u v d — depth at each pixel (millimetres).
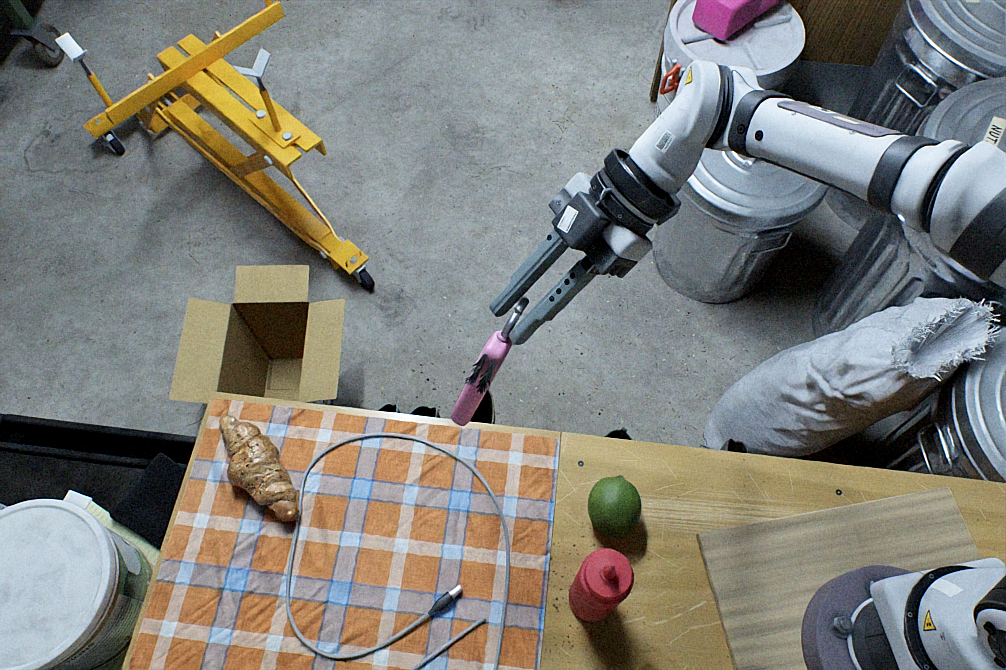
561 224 583
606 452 922
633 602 842
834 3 1983
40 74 2428
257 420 939
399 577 852
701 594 846
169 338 1989
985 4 1607
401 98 2387
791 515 876
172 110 2240
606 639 824
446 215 2178
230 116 1718
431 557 862
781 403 1599
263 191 2103
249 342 1807
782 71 1806
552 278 2080
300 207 2078
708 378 1943
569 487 902
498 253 2118
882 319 1435
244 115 1719
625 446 926
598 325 2013
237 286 1702
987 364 1329
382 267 2095
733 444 1650
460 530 877
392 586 847
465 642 821
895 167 423
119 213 2176
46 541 809
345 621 829
